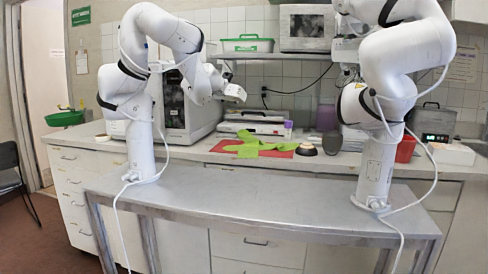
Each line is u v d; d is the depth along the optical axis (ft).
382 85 1.286
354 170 2.917
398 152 2.899
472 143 3.763
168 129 3.669
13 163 5.335
